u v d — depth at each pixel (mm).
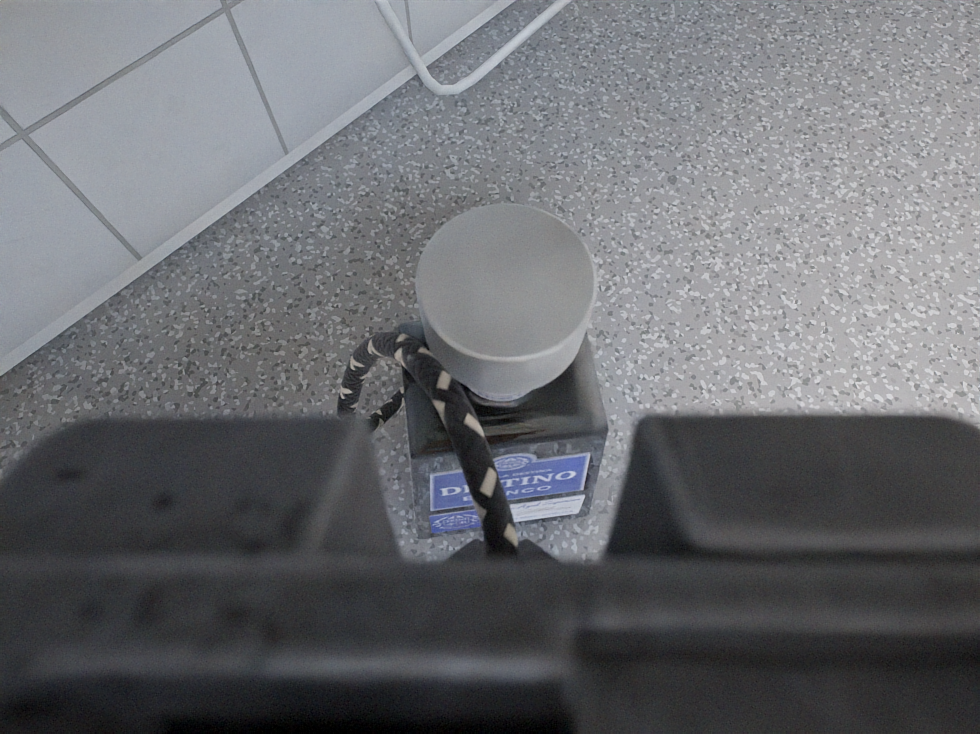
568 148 379
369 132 387
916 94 388
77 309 338
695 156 374
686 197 363
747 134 380
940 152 371
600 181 369
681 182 367
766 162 371
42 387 326
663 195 364
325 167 377
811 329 330
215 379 326
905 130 378
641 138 380
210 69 301
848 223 354
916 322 330
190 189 340
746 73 398
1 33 232
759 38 409
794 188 364
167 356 331
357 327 335
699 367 323
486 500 129
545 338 135
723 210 359
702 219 357
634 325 333
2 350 323
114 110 281
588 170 372
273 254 354
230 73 310
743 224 355
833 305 335
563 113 389
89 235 314
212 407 320
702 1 424
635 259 348
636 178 369
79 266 322
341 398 214
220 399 321
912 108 384
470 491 131
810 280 341
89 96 269
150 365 329
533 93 396
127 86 278
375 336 170
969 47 402
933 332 327
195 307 342
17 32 235
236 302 343
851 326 330
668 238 353
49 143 270
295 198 369
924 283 338
